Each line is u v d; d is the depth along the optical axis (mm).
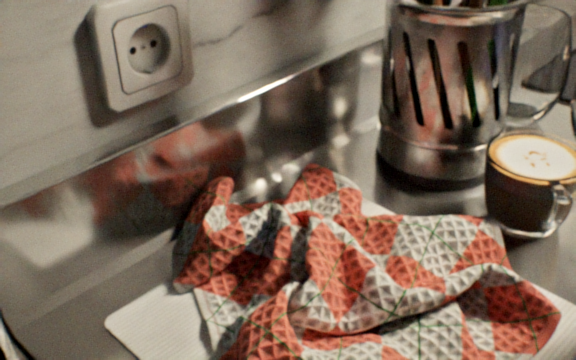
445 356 450
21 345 489
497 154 572
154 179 550
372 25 723
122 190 530
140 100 525
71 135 504
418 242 525
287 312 464
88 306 518
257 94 600
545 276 538
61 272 517
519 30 581
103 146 523
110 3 477
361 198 598
